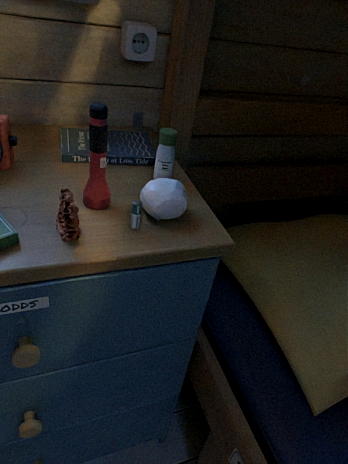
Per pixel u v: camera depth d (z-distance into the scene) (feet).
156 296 1.952
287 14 2.829
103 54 2.545
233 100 2.920
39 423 2.156
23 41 2.334
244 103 2.959
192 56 2.513
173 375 2.571
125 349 2.159
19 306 1.644
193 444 3.466
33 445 2.481
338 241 3.211
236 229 3.397
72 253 1.645
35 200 1.917
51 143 2.454
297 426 2.352
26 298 1.630
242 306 3.093
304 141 3.708
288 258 3.005
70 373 2.111
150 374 2.448
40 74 2.485
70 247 1.674
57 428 2.453
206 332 3.039
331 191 4.049
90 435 2.689
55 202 1.932
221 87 3.012
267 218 4.260
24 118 2.624
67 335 1.890
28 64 2.423
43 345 1.872
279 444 2.270
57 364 2.014
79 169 2.246
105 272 1.729
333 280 2.848
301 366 2.443
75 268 1.621
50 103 2.622
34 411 2.224
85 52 2.497
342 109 3.365
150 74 2.743
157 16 2.516
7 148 2.020
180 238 1.862
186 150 2.967
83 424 2.547
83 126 2.759
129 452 3.322
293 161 3.829
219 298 3.119
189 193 2.238
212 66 2.874
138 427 2.898
